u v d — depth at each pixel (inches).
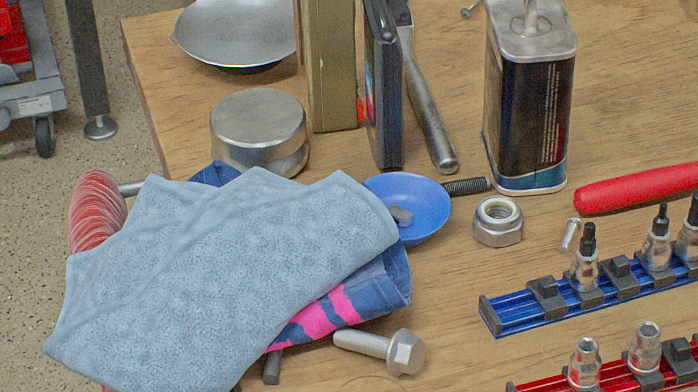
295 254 32.02
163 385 30.66
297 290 31.70
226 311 31.08
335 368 32.05
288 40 40.64
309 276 31.93
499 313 33.01
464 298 33.57
